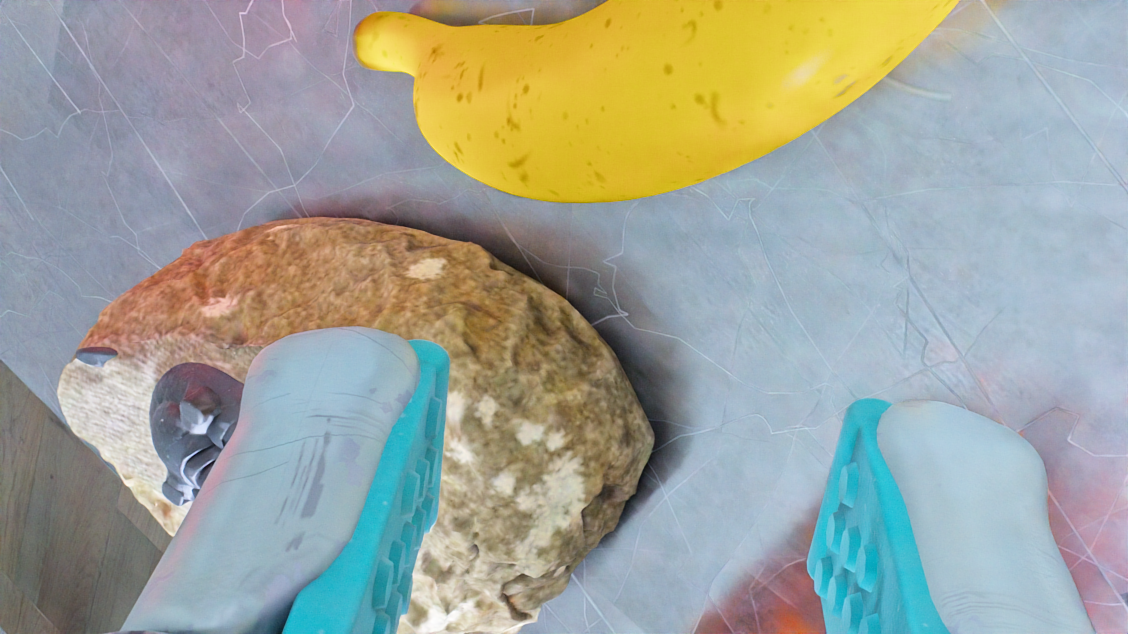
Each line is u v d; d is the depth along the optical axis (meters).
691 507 0.275
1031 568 0.082
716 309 0.255
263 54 0.302
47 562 2.283
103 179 0.353
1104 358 0.215
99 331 0.298
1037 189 0.212
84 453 2.093
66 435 2.106
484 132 0.227
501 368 0.258
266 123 0.309
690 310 0.258
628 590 0.293
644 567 0.288
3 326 0.407
